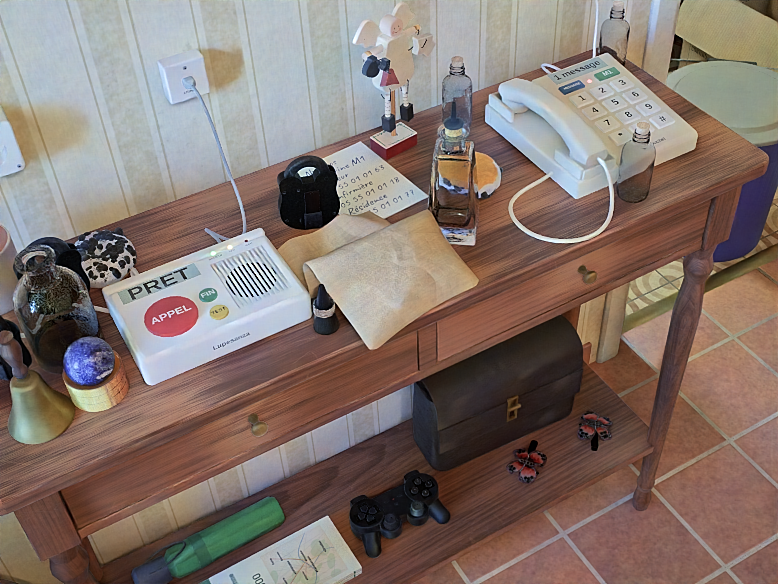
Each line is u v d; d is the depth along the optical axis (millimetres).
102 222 1231
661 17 1507
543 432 1687
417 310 1053
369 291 1041
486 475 1628
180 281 1056
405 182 1230
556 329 1594
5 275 1059
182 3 1108
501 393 1560
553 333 1589
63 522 1005
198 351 1002
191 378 1012
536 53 1436
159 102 1169
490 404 1563
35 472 934
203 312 1021
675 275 2239
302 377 1023
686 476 1847
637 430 1682
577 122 1184
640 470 1861
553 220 1167
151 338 997
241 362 1025
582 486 1609
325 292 1020
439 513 1551
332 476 1640
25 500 926
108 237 1129
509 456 1654
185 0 1107
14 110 1083
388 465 1651
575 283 1226
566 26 1433
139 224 1195
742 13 2518
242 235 1107
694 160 1239
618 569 1715
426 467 1645
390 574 1505
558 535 1768
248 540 1531
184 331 1000
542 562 1731
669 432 1922
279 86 1242
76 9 1050
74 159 1157
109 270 1099
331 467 1653
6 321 971
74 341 966
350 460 1662
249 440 1087
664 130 1231
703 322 2130
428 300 1058
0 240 1100
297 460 1742
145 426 969
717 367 2036
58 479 932
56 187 1168
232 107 1225
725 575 1698
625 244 1230
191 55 1137
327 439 1750
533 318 1227
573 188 1182
